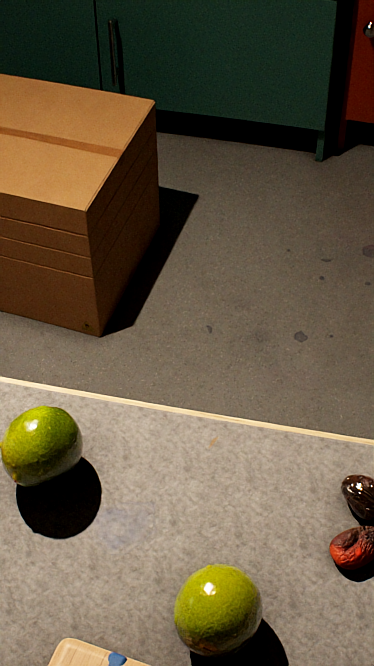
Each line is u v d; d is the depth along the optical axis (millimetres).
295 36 2024
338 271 2061
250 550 668
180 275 2058
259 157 2317
